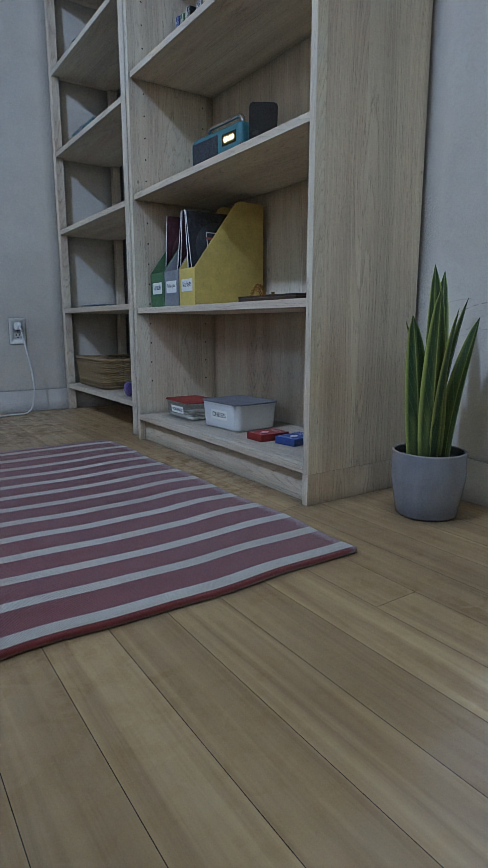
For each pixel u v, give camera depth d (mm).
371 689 612
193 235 1665
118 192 2622
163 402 1974
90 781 489
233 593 831
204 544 997
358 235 1189
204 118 1894
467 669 648
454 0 1173
